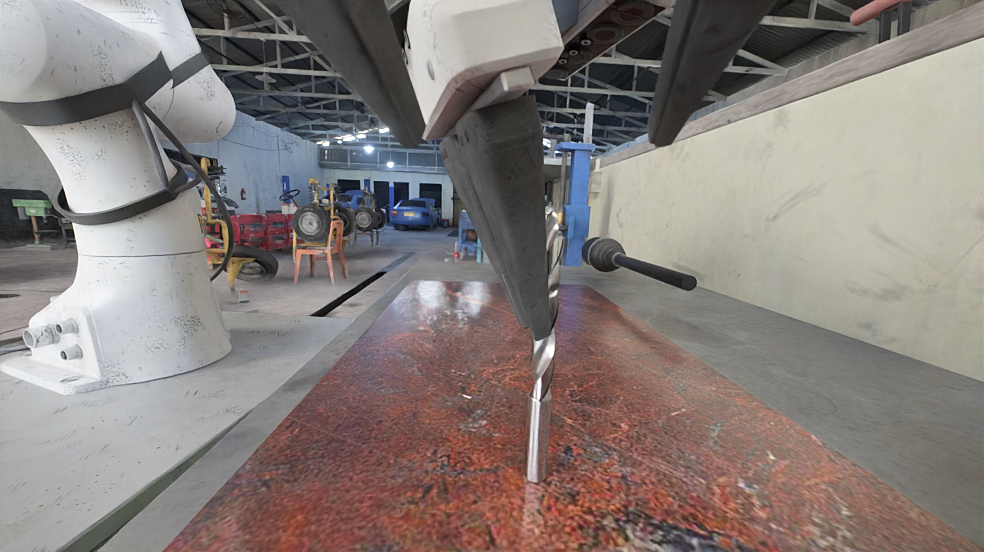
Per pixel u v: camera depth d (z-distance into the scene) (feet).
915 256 1.433
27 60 0.960
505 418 0.860
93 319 1.234
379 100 0.269
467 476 0.668
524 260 0.499
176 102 1.342
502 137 0.402
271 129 49.327
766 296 2.155
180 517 0.569
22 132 22.369
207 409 1.156
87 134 1.125
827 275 1.787
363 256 23.809
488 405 0.915
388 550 0.517
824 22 18.786
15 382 1.273
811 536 0.569
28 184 22.743
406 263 21.536
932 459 0.787
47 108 1.038
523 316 0.633
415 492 0.625
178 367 1.376
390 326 1.493
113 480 0.852
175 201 1.347
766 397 1.037
